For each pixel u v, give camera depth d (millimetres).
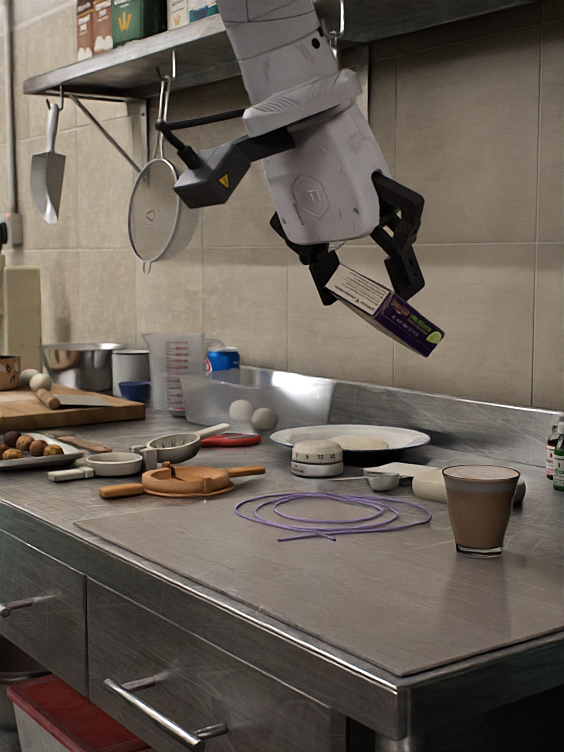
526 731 956
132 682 1033
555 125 1500
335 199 869
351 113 852
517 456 1552
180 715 1007
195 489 1340
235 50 851
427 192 1714
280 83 836
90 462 1458
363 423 1828
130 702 992
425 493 1312
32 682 1961
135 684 1032
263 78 839
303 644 830
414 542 1106
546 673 834
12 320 2726
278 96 814
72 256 2791
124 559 1066
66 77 2173
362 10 1677
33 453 1579
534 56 1522
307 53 833
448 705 775
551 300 1526
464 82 1634
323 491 1366
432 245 1715
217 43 1934
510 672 810
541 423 1512
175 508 1257
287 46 827
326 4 1637
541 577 985
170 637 1013
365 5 1643
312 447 1447
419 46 1707
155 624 1035
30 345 2759
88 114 2349
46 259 2925
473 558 1047
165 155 2372
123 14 2098
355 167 850
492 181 1601
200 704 976
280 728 873
